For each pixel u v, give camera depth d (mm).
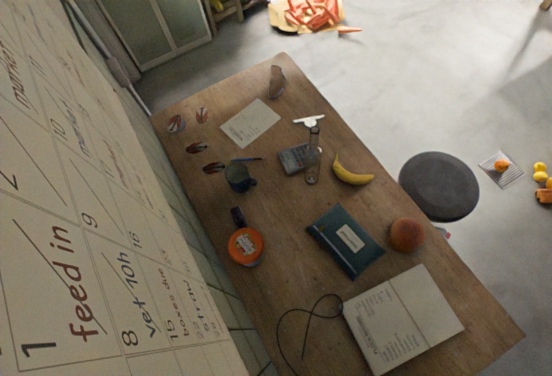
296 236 1064
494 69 2214
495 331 911
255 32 2516
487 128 2023
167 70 2408
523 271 1658
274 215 1099
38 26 471
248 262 932
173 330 335
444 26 2414
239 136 1241
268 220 1093
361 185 1125
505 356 1507
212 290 701
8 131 238
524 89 2129
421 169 1326
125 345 233
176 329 344
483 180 1880
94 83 633
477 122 2046
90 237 271
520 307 1589
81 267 233
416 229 961
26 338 154
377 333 909
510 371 1482
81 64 613
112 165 447
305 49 2406
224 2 2590
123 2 1954
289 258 1035
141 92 2330
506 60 2241
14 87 287
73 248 236
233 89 1343
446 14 2466
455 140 2002
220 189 1153
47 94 356
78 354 182
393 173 1935
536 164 1839
